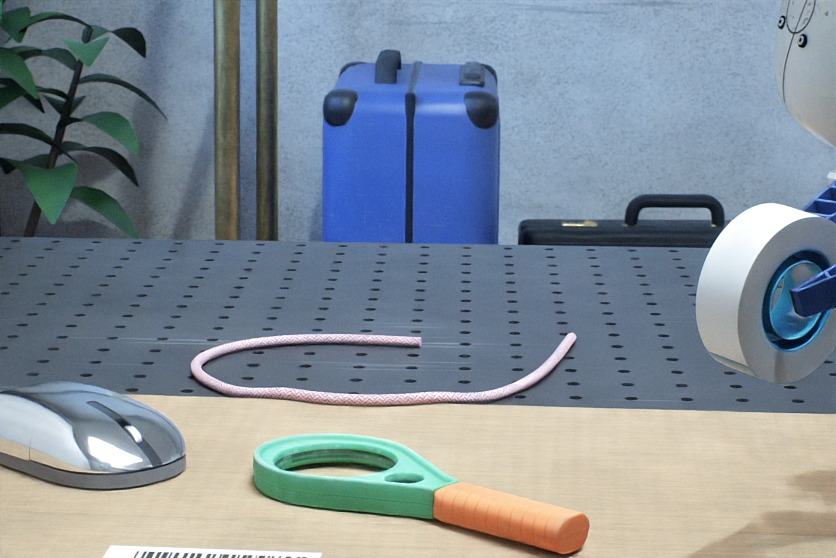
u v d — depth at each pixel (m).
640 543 0.787
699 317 0.711
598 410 0.965
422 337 1.116
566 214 3.345
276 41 3.139
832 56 0.609
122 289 1.222
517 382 1.008
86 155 3.351
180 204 3.361
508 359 1.072
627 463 0.886
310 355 1.076
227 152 2.659
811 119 0.624
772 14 3.273
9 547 0.775
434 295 1.215
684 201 3.032
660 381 1.033
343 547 0.780
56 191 2.942
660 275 1.275
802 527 0.806
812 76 0.616
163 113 3.334
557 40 3.292
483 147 2.737
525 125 3.320
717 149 3.317
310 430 0.929
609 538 0.792
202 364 1.049
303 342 1.096
